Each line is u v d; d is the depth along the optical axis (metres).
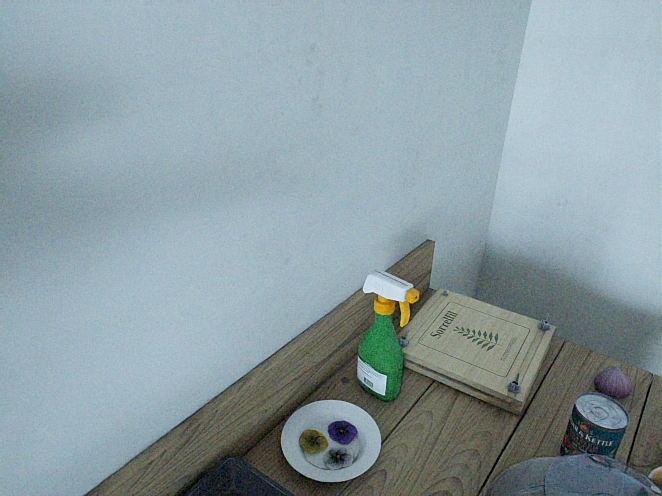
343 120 0.736
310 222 0.747
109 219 0.483
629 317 1.315
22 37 0.382
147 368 0.579
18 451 0.483
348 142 0.764
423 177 1.012
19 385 0.463
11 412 0.465
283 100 0.624
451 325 0.980
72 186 0.445
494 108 1.210
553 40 1.190
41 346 0.468
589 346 1.409
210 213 0.583
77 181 0.447
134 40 0.450
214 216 0.590
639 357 1.337
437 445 0.773
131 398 0.573
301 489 0.703
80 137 0.438
